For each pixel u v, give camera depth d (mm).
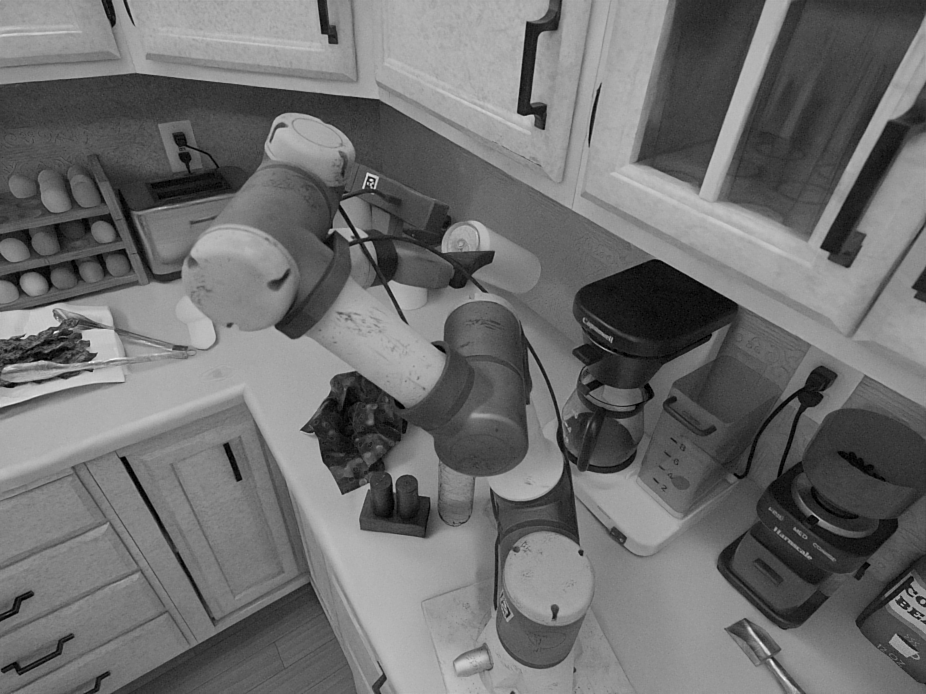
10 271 1109
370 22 827
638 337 674
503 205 1217
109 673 1283
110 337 1076
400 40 758
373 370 381
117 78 1183
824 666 693
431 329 1185
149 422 960
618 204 524
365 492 860
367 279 530
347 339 364
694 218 462
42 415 957
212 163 1381
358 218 1241
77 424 945
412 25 722
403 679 661
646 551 776
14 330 1087
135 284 1271
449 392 392
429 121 792
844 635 723
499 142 642
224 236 305
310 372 1066
